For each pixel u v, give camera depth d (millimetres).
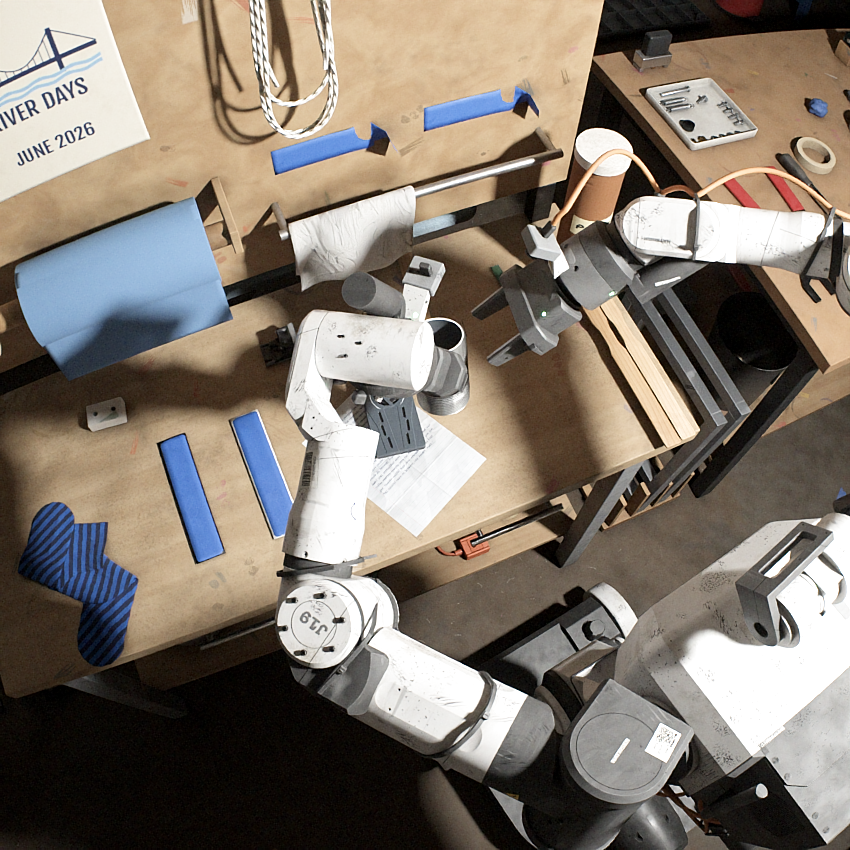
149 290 950
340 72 952
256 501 1179
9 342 1110
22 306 895
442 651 1954
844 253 734
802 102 1710
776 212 787
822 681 615
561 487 1199
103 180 936
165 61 822
